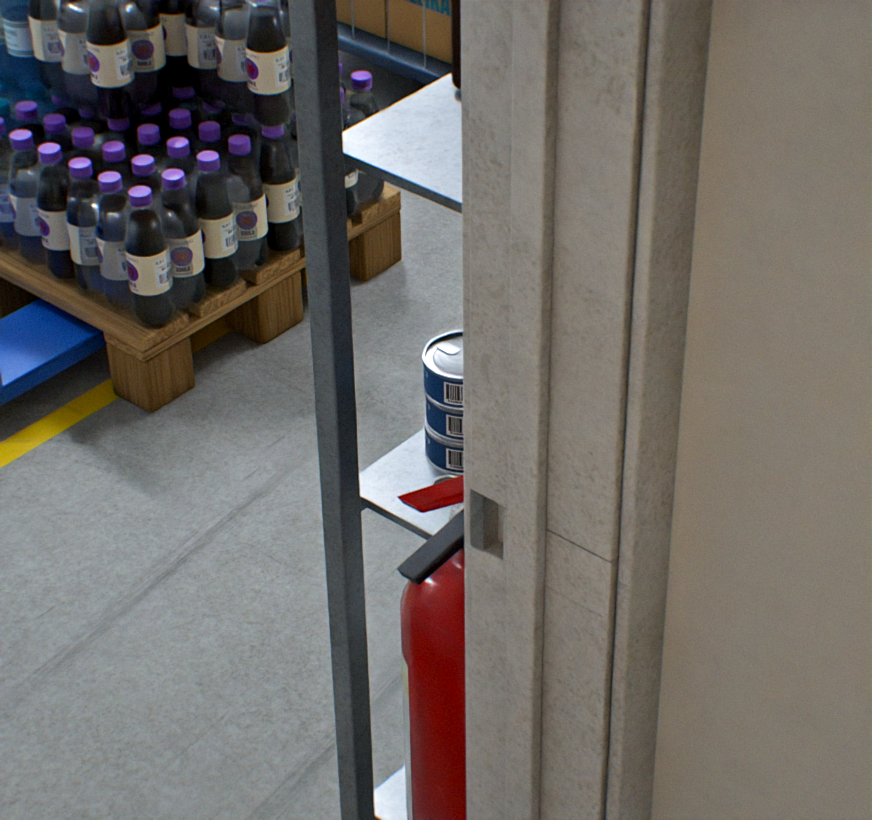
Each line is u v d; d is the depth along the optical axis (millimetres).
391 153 1769
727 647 1336
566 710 1406
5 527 2927
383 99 3987
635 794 1447
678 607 1350
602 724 1387
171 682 2661
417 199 3670
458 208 1705
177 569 2845
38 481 3013
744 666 1334
